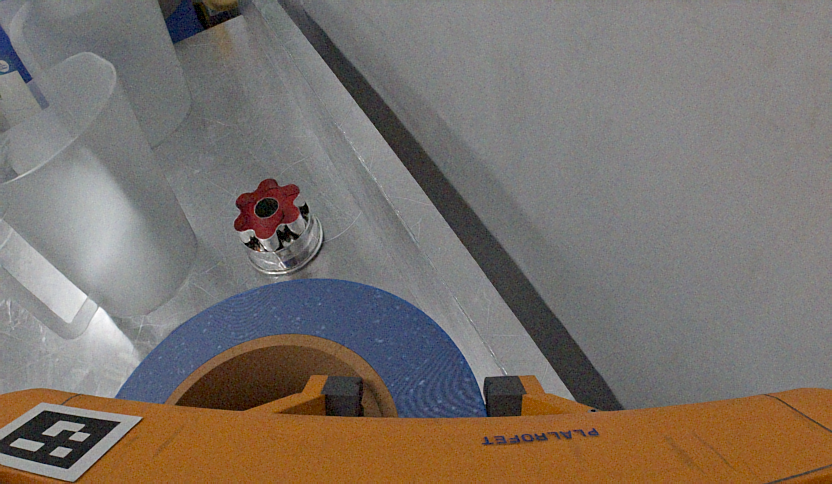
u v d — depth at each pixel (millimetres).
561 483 75
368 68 478
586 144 216
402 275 352
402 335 161
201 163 462
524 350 228
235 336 178
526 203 298
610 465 78
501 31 238
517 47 232
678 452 79
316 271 370
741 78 125
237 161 455
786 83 111
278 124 478
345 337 166
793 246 129
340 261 373
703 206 163
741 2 113
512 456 84
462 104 321
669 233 187
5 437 80
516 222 323
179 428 93
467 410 138
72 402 100
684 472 73
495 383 142
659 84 159
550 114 233
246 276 376
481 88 286
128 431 90
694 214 169
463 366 148
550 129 239
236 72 547
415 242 273
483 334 236
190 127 499
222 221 413
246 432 94
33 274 411
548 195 269
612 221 222
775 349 150
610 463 79
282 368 181
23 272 415
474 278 255
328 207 406
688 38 137
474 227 401
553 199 266
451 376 147
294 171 436
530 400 130
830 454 68
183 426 94
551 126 237
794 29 101
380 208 321
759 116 125
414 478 79
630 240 215
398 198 293
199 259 393
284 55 425
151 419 96
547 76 221
